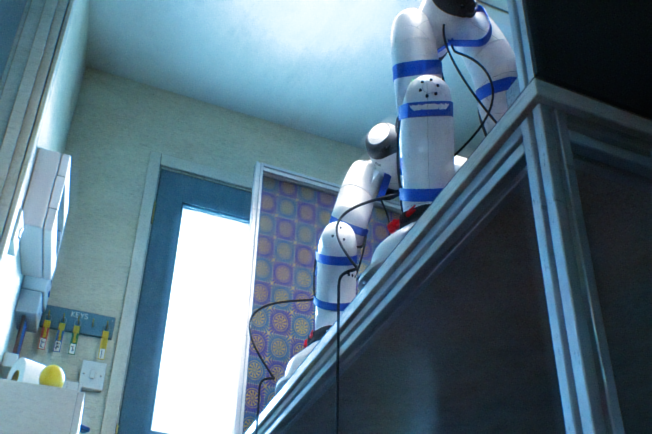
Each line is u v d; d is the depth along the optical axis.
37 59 1.963
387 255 1.166
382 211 2.673
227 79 2.992
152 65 2.937
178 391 2.502
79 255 2.568
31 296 2.213
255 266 2.311
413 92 1.335
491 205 0.896
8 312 2.064
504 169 0.837
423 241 1.022
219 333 2.662
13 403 1.674
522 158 0.809
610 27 0.892
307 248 2.460
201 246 2.799
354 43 2.810
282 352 2.243
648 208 0.953
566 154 0.768
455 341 1.318
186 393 2.510
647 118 0.844
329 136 3.277
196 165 2.922
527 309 1.204
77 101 2.858
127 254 2.642
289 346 2.262
